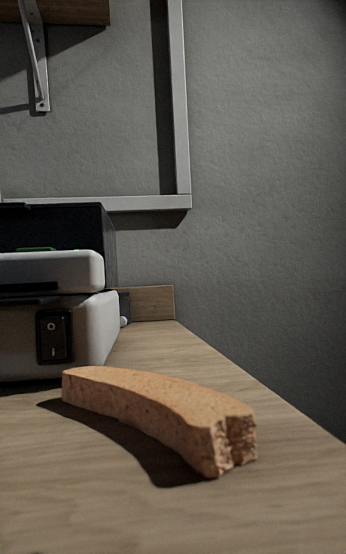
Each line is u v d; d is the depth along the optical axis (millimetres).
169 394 167
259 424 175
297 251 697
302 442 155
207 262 680
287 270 695
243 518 109
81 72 661
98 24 657
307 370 697
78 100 660
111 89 666
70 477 137
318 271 701
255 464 139
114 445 161
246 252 688
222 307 682
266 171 693
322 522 106
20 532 109
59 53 657
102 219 310
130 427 179
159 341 427
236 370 277
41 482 135
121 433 173
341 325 704
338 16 709
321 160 704
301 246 698
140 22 672
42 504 122
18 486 133
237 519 109
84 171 659
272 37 696
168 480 131
